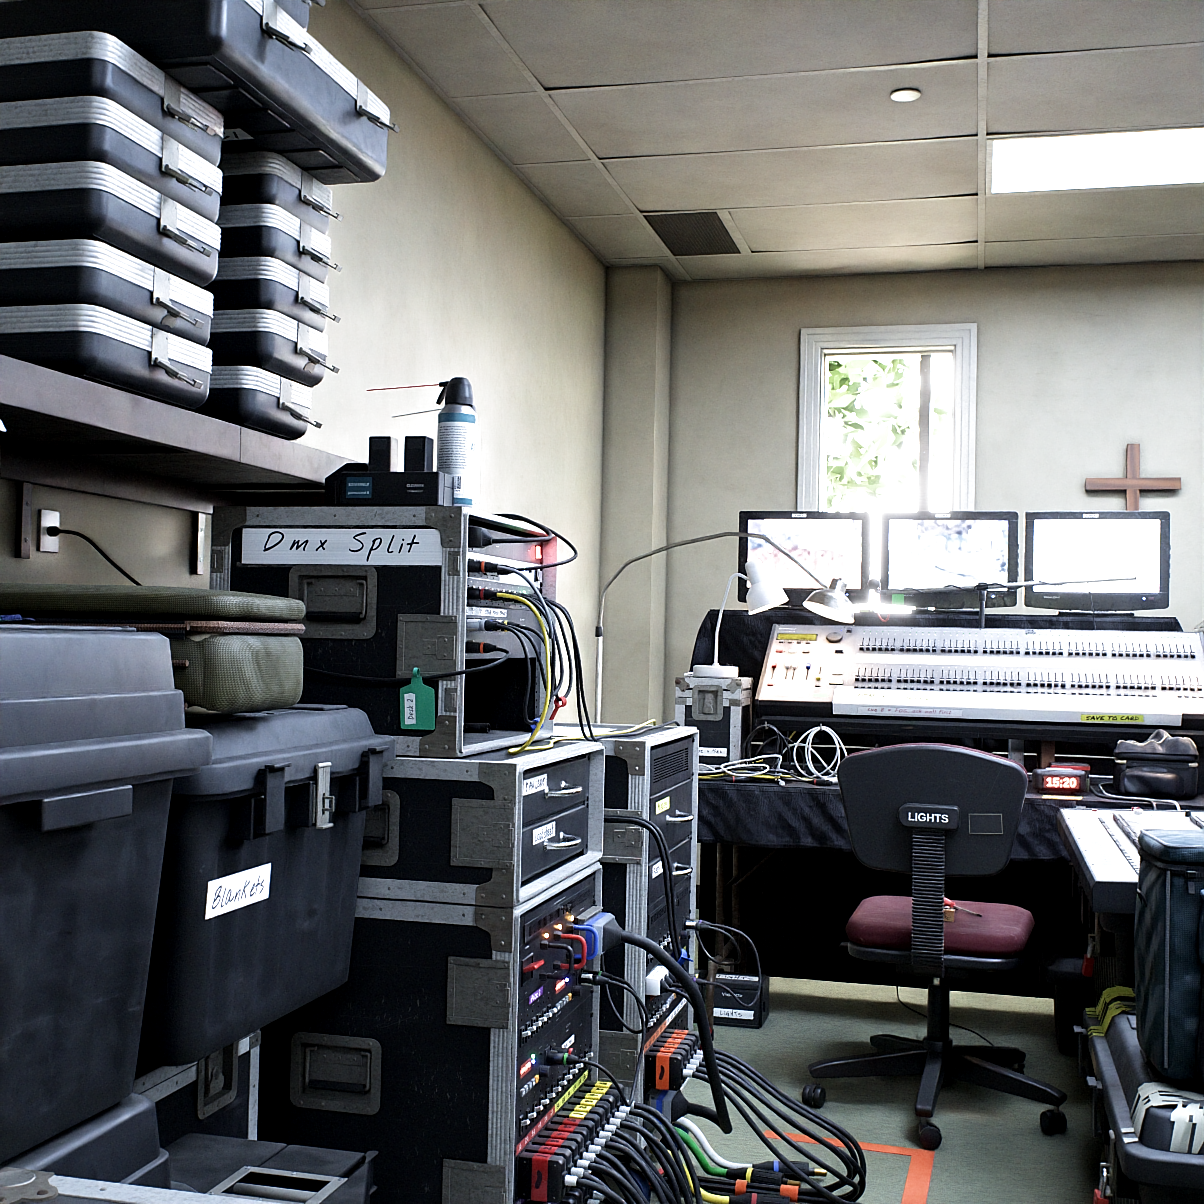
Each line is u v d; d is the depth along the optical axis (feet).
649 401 19.983
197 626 5.557
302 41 6.871
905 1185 10.202
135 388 6.401
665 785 10.016
